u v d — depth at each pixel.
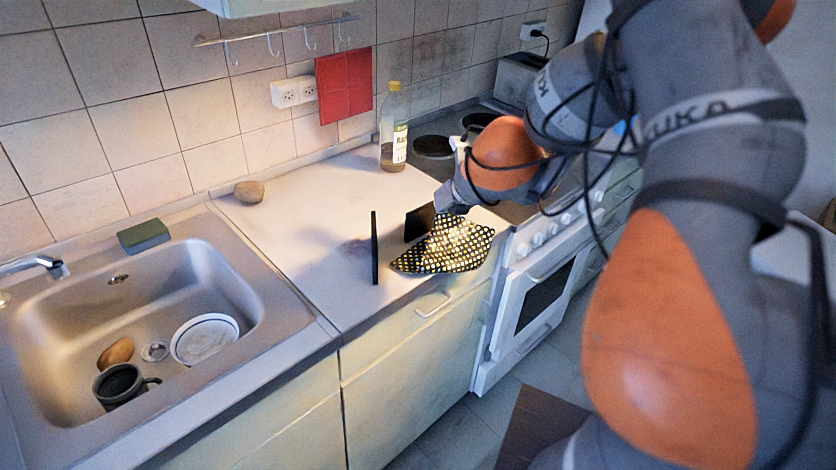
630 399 0.355
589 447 0.514
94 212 1.037
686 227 0.379
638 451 0.478
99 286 1.009
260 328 0.893
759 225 0.380
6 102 0.840
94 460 0.684
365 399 1.143
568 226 1.513
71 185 0.979
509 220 1.217
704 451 0.338
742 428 0.324
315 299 0.960
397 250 1.097
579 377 1.894
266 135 1.250
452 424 1.704
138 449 0.700
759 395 0.320
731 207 0.376
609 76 0.575
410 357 1.208
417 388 1.344
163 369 0.991
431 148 1.489
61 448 0.695
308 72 1.246
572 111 0.634
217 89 1.097
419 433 1.547
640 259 0.388
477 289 1.305
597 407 0.395
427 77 1.580
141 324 1.082
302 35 1.182
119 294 1.049
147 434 0.718
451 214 0.999
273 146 1.282
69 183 0.974
